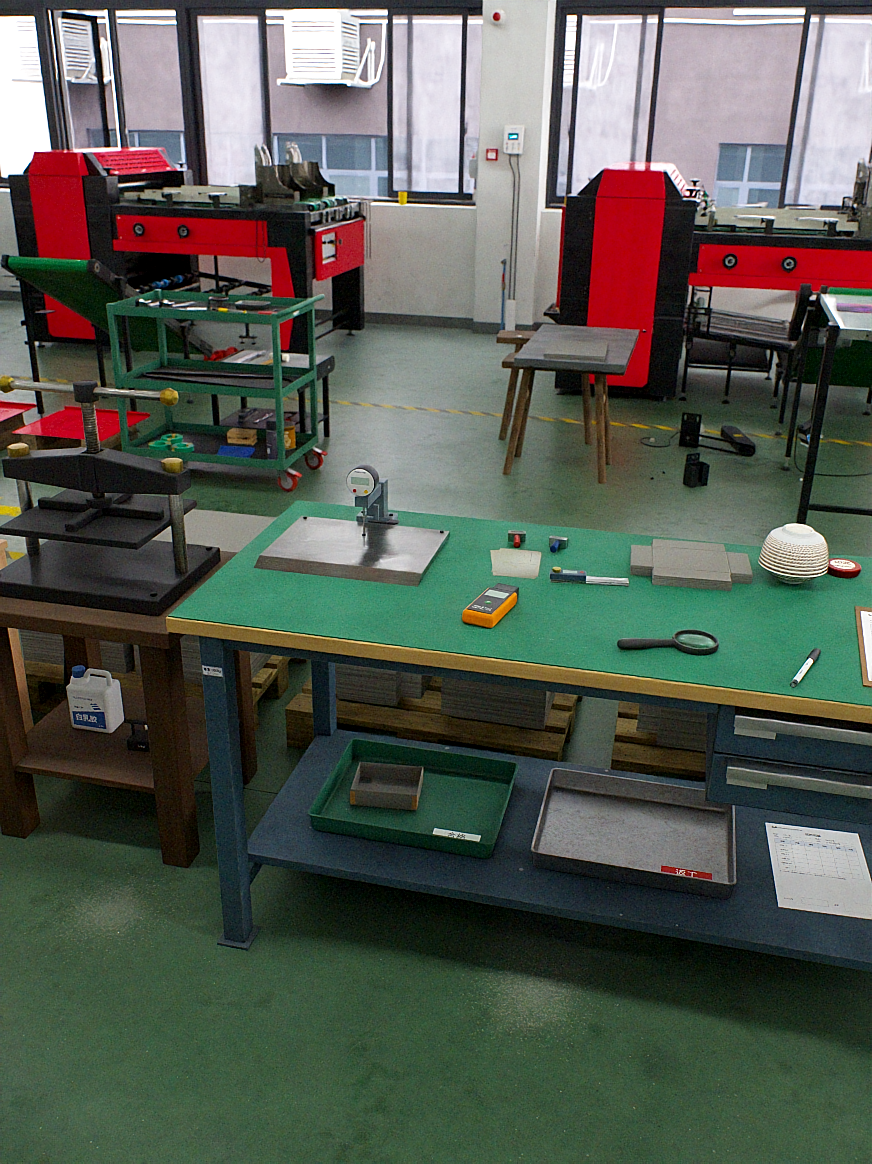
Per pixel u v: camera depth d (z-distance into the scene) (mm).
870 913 2211
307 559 2236
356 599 2094
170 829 2547
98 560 2560
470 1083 2025
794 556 2139
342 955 2328
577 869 2299
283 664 3345
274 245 7472
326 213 7729
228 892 2296
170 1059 2064
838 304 4784
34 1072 2031
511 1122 1948
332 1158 1874
